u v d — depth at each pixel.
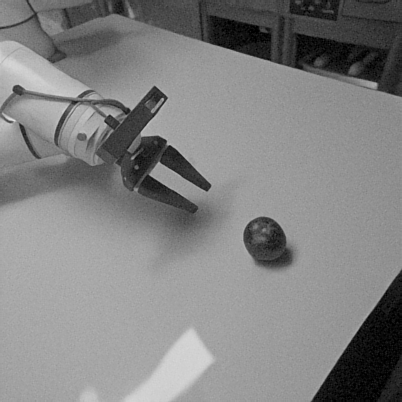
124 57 1.124
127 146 0.432
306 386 0.409
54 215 0.651
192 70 1.006
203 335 0.460
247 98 0.863
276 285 0.497
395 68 1.052
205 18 1.461
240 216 0.595
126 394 0.424
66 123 0.478
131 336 0.471
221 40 1.635
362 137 0.705
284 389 0.409
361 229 0.549
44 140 0.595
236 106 0.843
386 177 0.621
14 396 0.441
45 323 0.501
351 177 0.630
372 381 1.034
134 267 0.547
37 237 0.617
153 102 0.468
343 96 0.816
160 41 1.183
